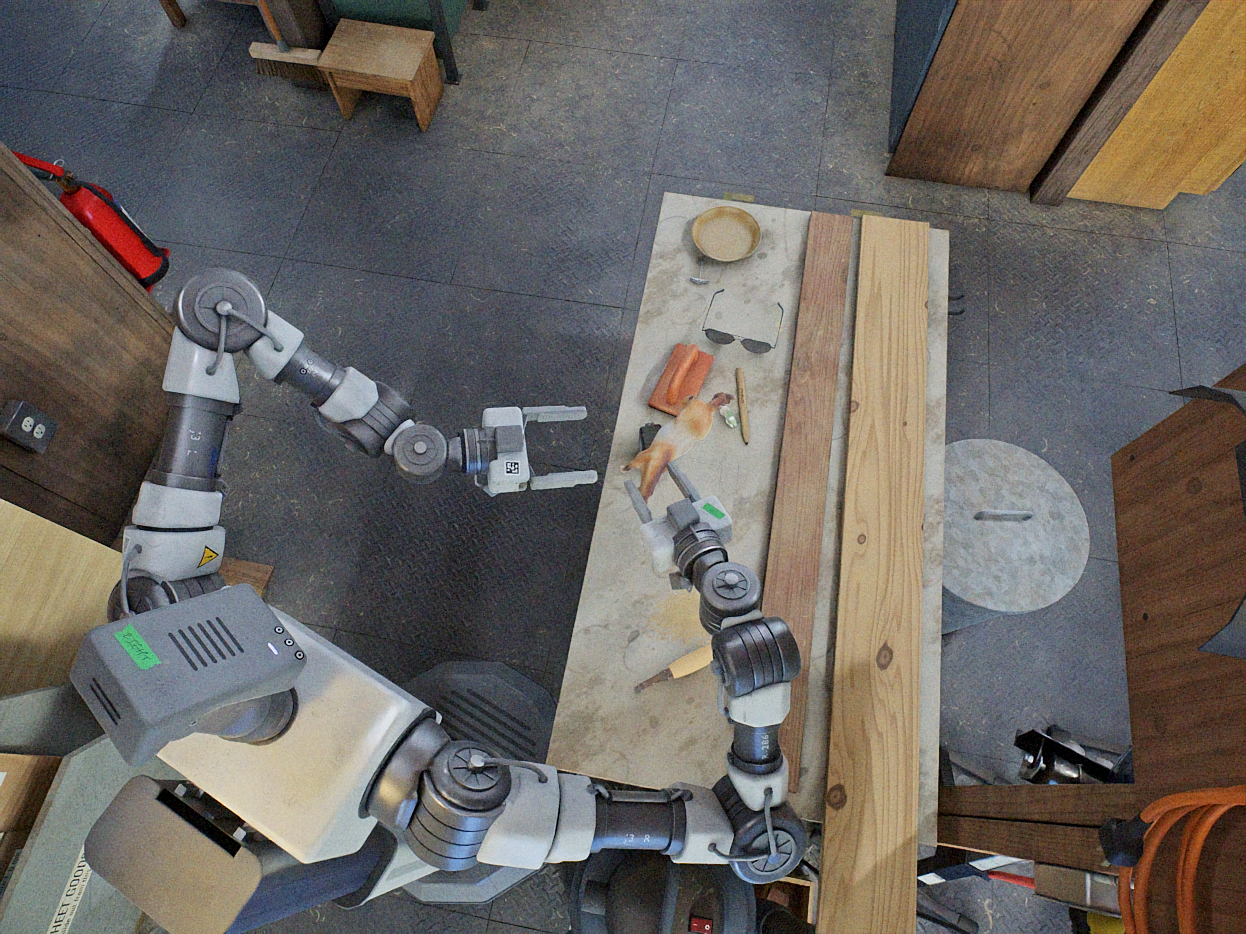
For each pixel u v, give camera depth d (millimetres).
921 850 1951
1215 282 2624
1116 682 2107
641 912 1367
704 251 1635
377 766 784
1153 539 801
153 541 864
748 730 867
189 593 889
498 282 2665
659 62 3080
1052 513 1759
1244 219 2729
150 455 2399
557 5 3221
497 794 796
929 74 2428
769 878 896
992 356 2521
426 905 1917
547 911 1909
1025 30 2244
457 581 2245
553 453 2404
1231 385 723
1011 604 1690
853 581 1336
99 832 773
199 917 743
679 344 1534
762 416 1486
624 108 2983
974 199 2781
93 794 1660
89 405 2123
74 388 2063
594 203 2798
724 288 1606
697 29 3152
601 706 1277
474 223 2769
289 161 2898
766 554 1377
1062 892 896
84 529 2180
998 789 1088
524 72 3068
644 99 3000
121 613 858
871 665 1279
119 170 2892
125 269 2172
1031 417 2431
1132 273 2644
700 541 950
